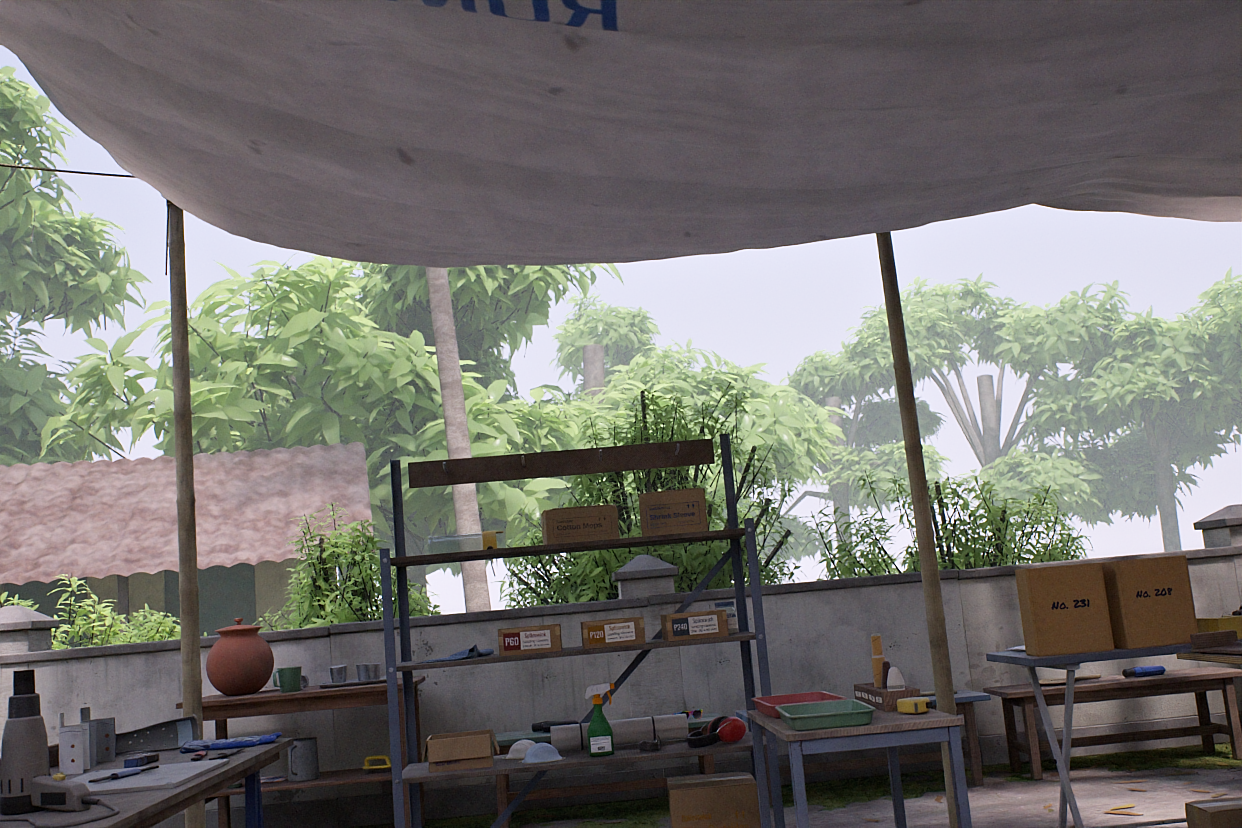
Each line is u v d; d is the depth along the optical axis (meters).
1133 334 35.217
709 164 2.554
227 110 2.720
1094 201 3.762
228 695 6.017
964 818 2.637
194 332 20.419
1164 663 6.671
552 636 3.851
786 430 25.012
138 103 2.840
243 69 2.555
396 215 3.079
